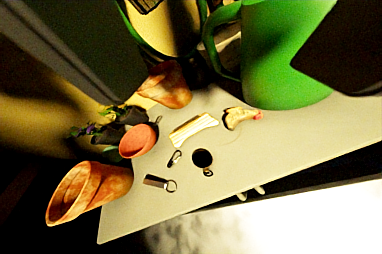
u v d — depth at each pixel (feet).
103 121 1.386
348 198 0.631
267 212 0.756
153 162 0.832
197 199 0.543
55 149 1.500
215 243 0.798
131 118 1.035
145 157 0.909
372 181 0.624
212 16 0.438
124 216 0.695
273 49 0.315
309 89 0.401
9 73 0.763
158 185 0.659
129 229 0.631
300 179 2.206
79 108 1.140
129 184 0.784
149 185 0.732
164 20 0.810
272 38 0.294
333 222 0.613
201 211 0.950
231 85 0.877
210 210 0.922
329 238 0.593
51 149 1.475
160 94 0.778
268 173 0.464
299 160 0.439
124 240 1.143
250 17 0.294
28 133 1.176
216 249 0.779
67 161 1.758
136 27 0.790
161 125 1.051
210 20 0.454
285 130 0.520
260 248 0.687
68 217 0.501
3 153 1.273
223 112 0.765
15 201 1.156
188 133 0.770
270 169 0.468
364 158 1.651
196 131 0.758
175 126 0.939
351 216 0.597
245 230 0.761
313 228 0.634
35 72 0.804
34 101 0.952
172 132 0.915
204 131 0.755
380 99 0.421
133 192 0.767
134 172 0.874
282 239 0.665
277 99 0.491
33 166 1.443
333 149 0.409
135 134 1.023
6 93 0.845
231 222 0.818
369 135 0.385
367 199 0.601
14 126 1.067
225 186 0.515
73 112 1.154
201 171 0.611
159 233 1.016
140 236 1.085
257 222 0.754
